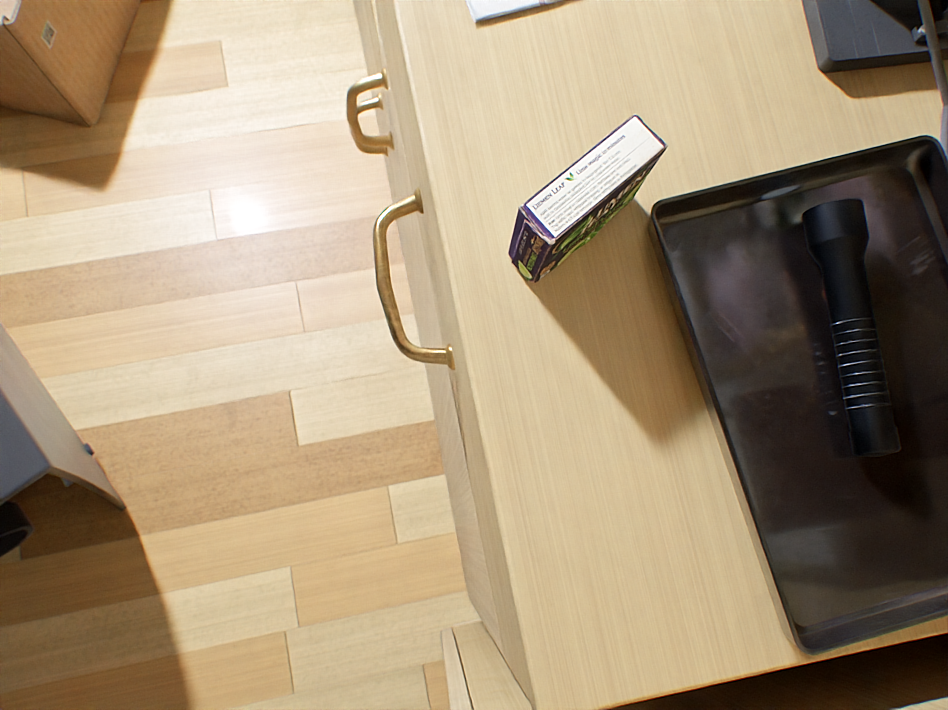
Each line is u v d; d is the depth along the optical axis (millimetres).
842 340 470
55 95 1316
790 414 479
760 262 498
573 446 472
